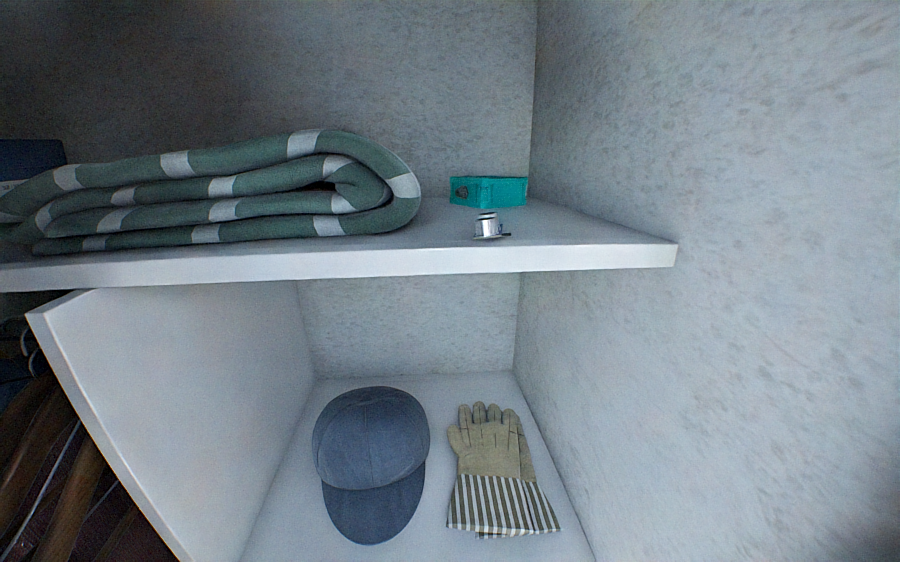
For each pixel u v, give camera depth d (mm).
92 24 386
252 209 220
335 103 474
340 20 431
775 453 149
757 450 160
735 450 174
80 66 406
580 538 359
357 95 472
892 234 98
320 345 631
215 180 221
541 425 519
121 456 203
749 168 162
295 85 458
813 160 127
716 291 191
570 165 386
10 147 315
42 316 158
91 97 425
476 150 519
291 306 548
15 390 392
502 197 390
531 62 474
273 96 461
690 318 213
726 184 179
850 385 114
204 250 211
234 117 466
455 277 601
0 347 567
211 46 424
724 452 182
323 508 399
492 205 385
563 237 236
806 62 122
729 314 182
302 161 227
